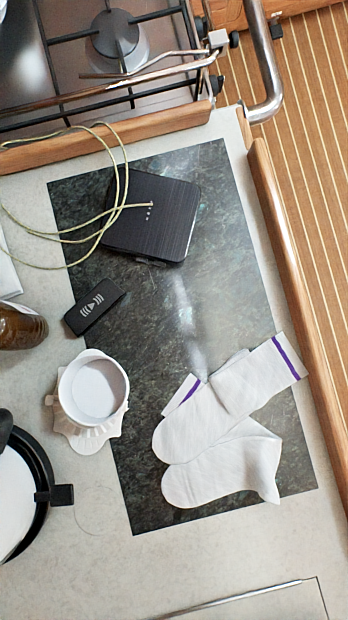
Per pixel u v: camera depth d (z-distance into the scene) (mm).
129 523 438
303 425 441
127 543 437
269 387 439
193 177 457
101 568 436
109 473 441
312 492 437
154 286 450
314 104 1384
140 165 458
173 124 441
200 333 447
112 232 432
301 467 438
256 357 436
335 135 1377
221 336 446
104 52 501
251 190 456
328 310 1345
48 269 452
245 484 433
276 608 431
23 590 436
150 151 460
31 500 395
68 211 456
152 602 433
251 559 434
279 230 419
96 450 435
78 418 388
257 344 445
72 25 530
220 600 430
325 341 1339
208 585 434
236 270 450
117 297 432
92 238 454
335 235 1358
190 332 447
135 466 440
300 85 1388
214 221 453
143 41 523
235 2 1203
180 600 433
